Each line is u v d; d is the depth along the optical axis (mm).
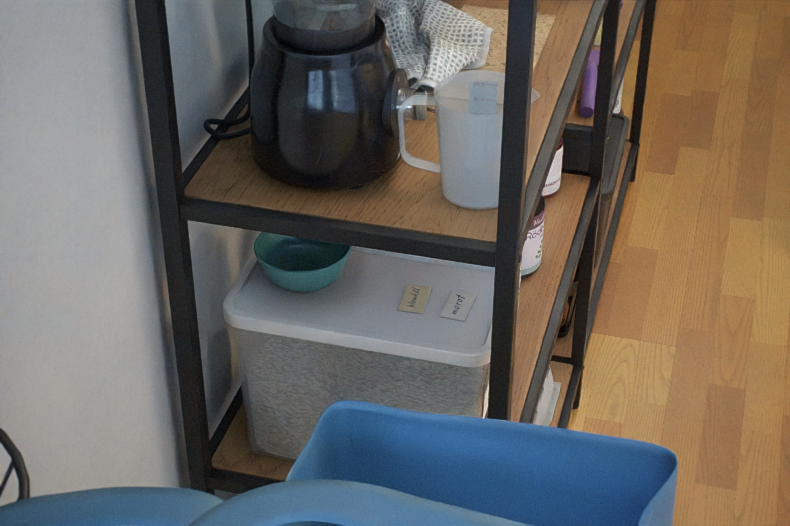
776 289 2760
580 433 689
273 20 1394
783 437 2407
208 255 1643
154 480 1583
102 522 639
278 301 1559
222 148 1513
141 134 1401
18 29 1132
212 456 1670
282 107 1388
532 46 1227
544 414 2083
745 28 3725
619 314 2693
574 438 692
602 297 2738
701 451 2378
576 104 2218
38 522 655
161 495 649
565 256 2012
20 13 1131
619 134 2707
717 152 3195
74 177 1270
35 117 1182
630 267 2822
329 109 1378
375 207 1417
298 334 1521
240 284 1578
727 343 2620
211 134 1531
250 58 1509
